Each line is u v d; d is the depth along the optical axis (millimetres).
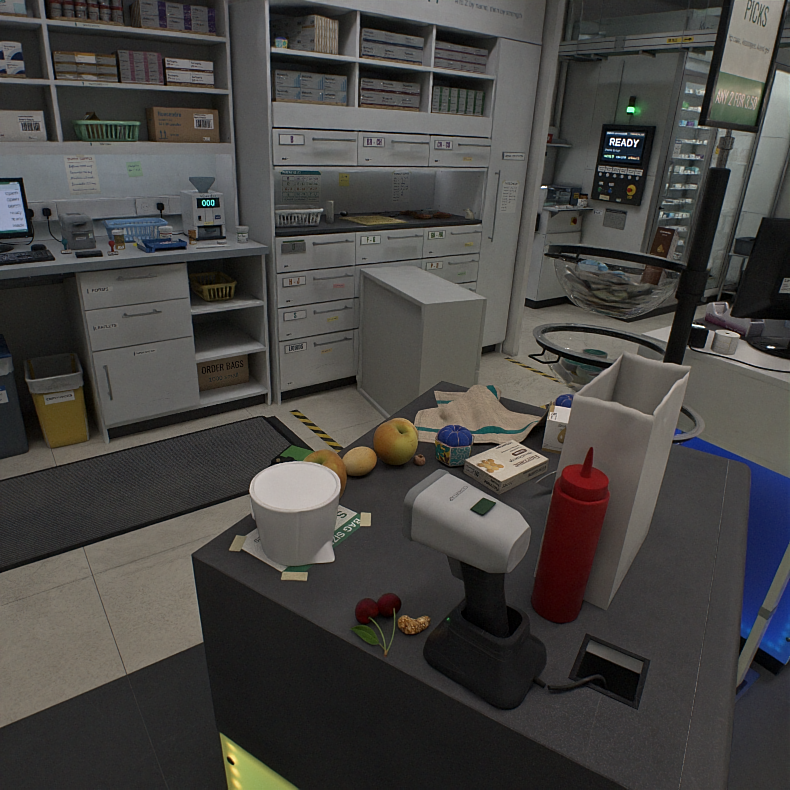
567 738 503
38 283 2912
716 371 1459
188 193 2941
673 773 475
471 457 900
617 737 505
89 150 2650
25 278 2425
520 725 513
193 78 2823
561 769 496
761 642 1769
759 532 1710
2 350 2587
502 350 4341
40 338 3047
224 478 2630
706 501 856
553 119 5311
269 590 654
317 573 684
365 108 2968
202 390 3251
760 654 1781
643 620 635
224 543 724
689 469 940
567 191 5304
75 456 2747
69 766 1407
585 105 5102
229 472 2677
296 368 3311
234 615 697
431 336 2746
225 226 3323
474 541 502
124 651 1742
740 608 665
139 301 2694
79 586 1978
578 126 5208
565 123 5311
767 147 6071
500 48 3316
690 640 610
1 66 2365
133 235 2891
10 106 2607
